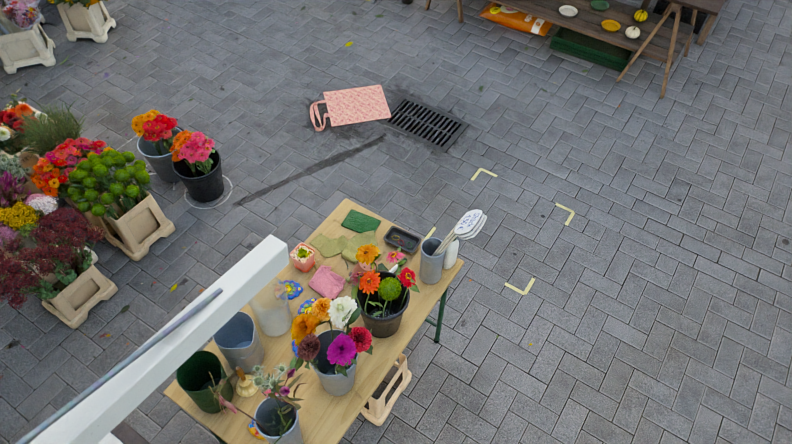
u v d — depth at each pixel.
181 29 4.584
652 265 3.226
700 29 4.660
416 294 2.240
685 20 4.593
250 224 3.373
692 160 3.738
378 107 4.007
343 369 1.705
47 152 3.195
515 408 2.711
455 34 4.580
